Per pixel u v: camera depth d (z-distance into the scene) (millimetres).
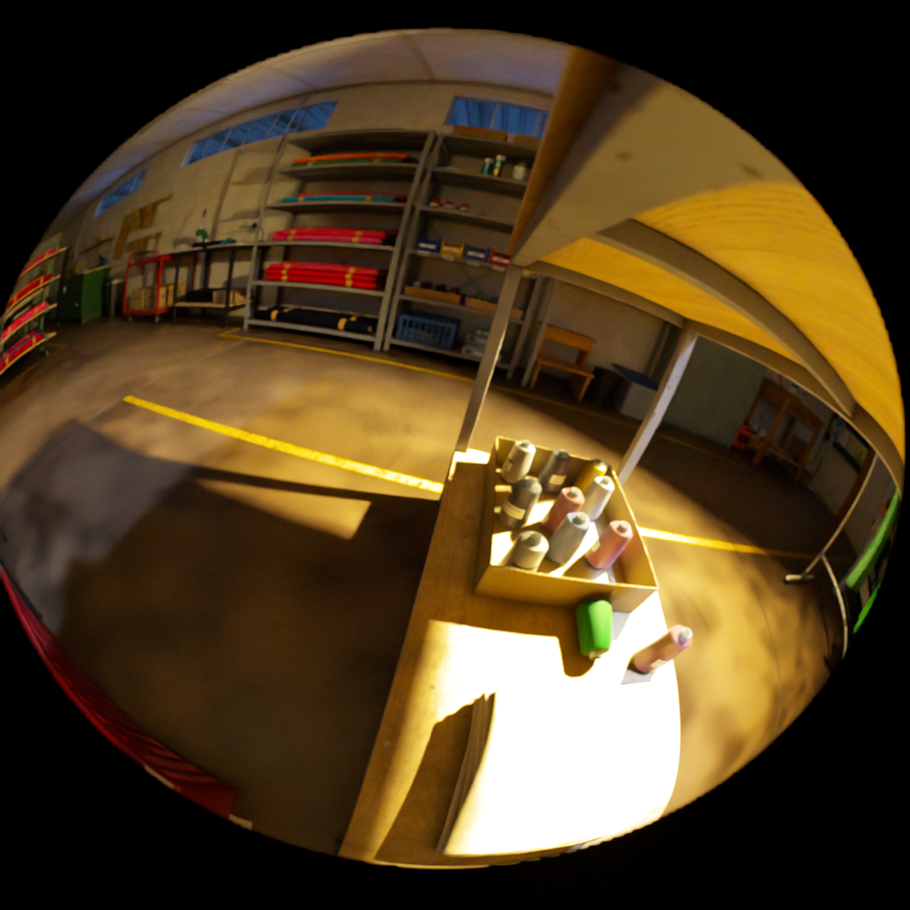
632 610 514
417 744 277
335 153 1848
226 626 526
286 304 2626
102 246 2200
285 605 625
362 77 1083
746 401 2062
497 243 2242
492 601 520
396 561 817
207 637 483
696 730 359
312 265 2075
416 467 1196
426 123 1627
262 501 882
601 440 1766
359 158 1571
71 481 627
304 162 1582
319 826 145
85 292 2158
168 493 786
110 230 2053
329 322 2292
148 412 1102
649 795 109
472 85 1252
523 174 1596
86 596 378
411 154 1847
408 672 380
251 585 641
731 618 723
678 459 1814
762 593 823
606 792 148
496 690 319
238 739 302
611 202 87
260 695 417
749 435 2273
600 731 253
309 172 1757
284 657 513
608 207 94
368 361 2106
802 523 1449
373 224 2259
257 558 712
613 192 75
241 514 817
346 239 1938
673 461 1764
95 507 612
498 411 1793
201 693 361
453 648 428
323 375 1769
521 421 1742
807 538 1265
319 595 674
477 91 1312
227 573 644
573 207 112
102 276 2362
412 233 1898
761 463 2380
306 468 1059
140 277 2585
